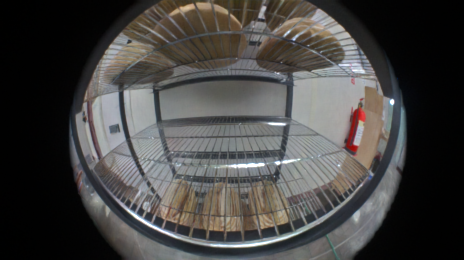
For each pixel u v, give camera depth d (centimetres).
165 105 41.7
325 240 25.1
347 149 49.5
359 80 33.6
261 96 43.2
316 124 49.3
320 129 50.7
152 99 39.5
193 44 9.0
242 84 40.9
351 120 49.4
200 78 34.5
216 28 6.7
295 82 40.6
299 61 13.8
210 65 20.3
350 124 50.8
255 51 34.9
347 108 45.4
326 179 73.3
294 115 47.0
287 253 30.3
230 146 51.6
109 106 34.8
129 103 36.2
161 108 42.0
